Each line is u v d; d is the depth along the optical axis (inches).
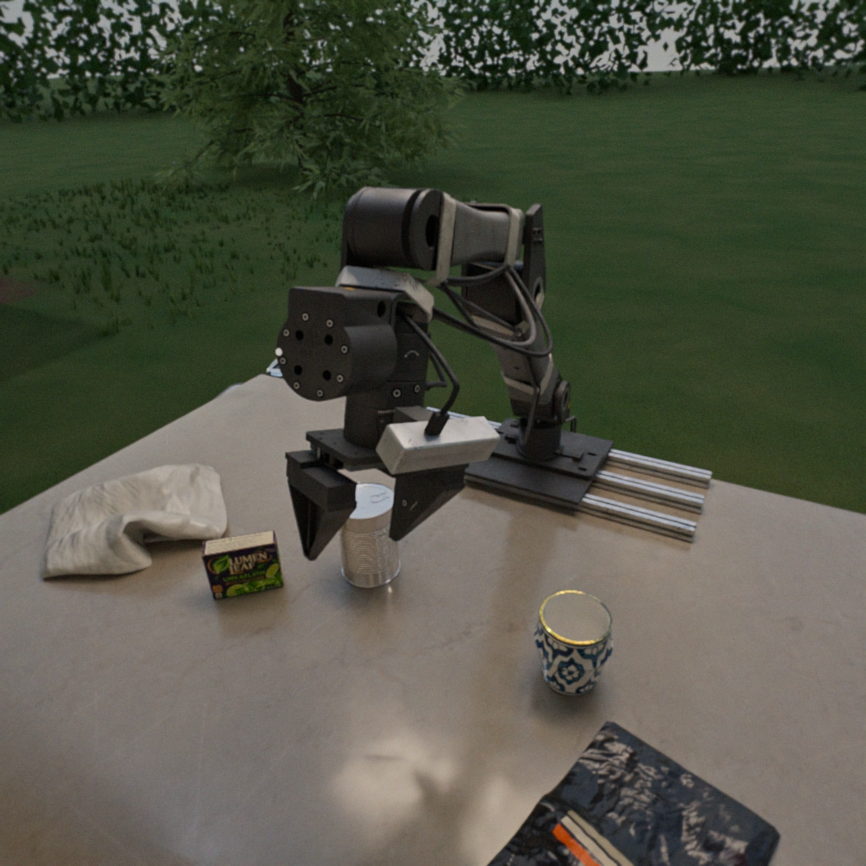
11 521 36.41
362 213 17.45
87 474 40.66
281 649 27.48
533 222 24.30
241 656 27.21
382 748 23.22
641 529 33.89
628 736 23.08
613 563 31.61
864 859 19.37
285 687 25.73
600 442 40.05
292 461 19.05
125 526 31.51
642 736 23.29
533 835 19.72
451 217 18.44
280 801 21.61
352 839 20.44
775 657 26.21
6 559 33.43
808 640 26.92
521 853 19.50
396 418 18.28
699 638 27.24
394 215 17.04
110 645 27.98
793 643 26.81
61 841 20.65
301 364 15.78
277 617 29.15
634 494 36.37
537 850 19.40
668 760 22.24
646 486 36.03
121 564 31.57
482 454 18.15
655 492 35.63
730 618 28.17
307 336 15.54
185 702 25.24
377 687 25.59
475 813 21.04
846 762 22.12
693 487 37.15
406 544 33.46
